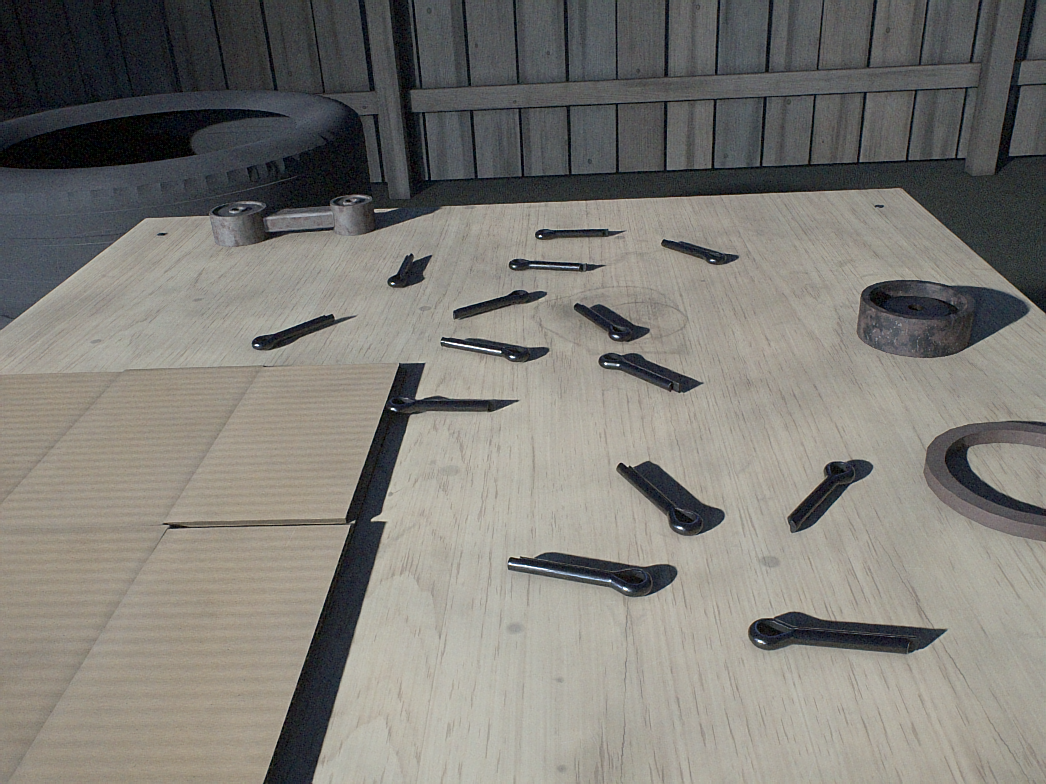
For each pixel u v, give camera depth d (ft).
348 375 1.983
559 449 1.721
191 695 1.192
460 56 12.658
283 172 4.095
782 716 1.144
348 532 1.488
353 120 4.656
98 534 1.516
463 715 1.171
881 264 2.457
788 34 12.397
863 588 1.342
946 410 1.773
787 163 13.170
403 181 13.046
